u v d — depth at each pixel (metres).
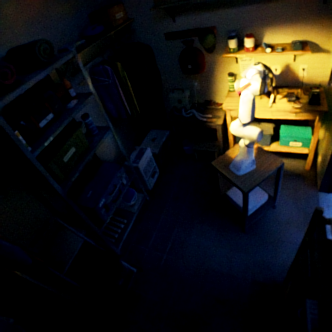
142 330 1.650
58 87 1.737
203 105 2.752
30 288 0.942
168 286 1.868
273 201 2.062
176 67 2.606
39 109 1.441
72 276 2.139
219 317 1.594
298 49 1.763
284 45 1.910
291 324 1.145
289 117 2.034
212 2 1.968
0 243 0.983
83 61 2.215
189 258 2.013
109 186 1.992
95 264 1.676
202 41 2.142
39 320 0.984
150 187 2.673
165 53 2.532
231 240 2.037
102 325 1.429
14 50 1.413
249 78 1.506
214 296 1.716
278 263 1.769
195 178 2.724
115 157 2.813
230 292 1.707
